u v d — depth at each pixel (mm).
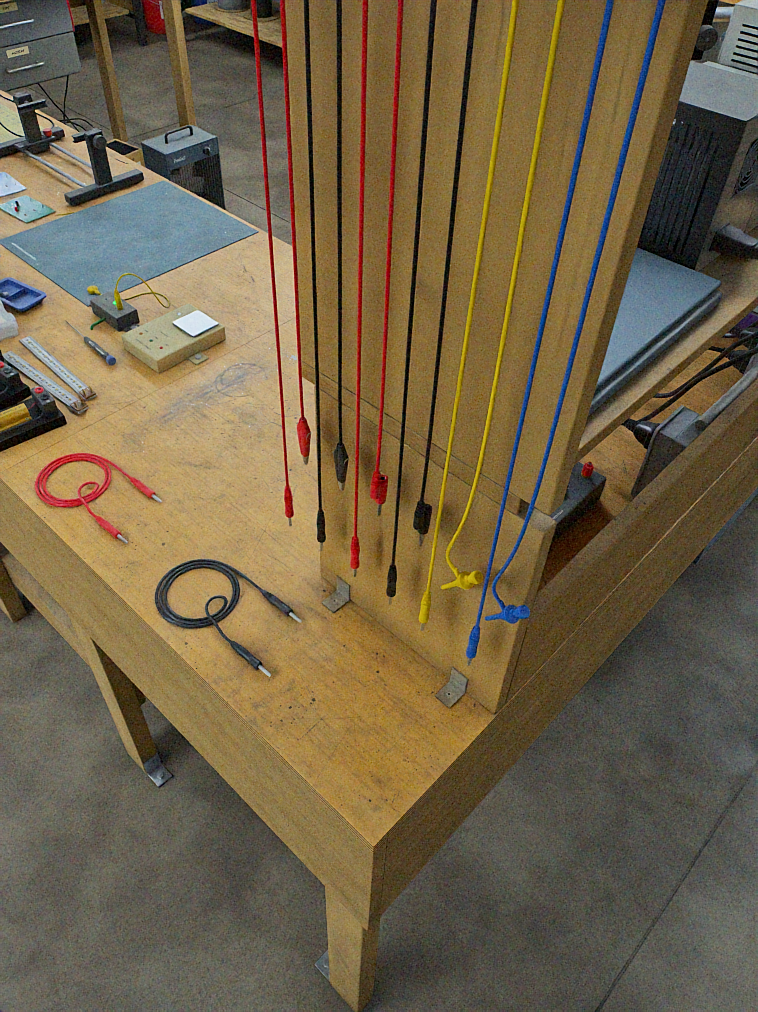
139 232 1477
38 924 1441
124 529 969
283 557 945
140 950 1416
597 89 398
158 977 1388
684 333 765
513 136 445
